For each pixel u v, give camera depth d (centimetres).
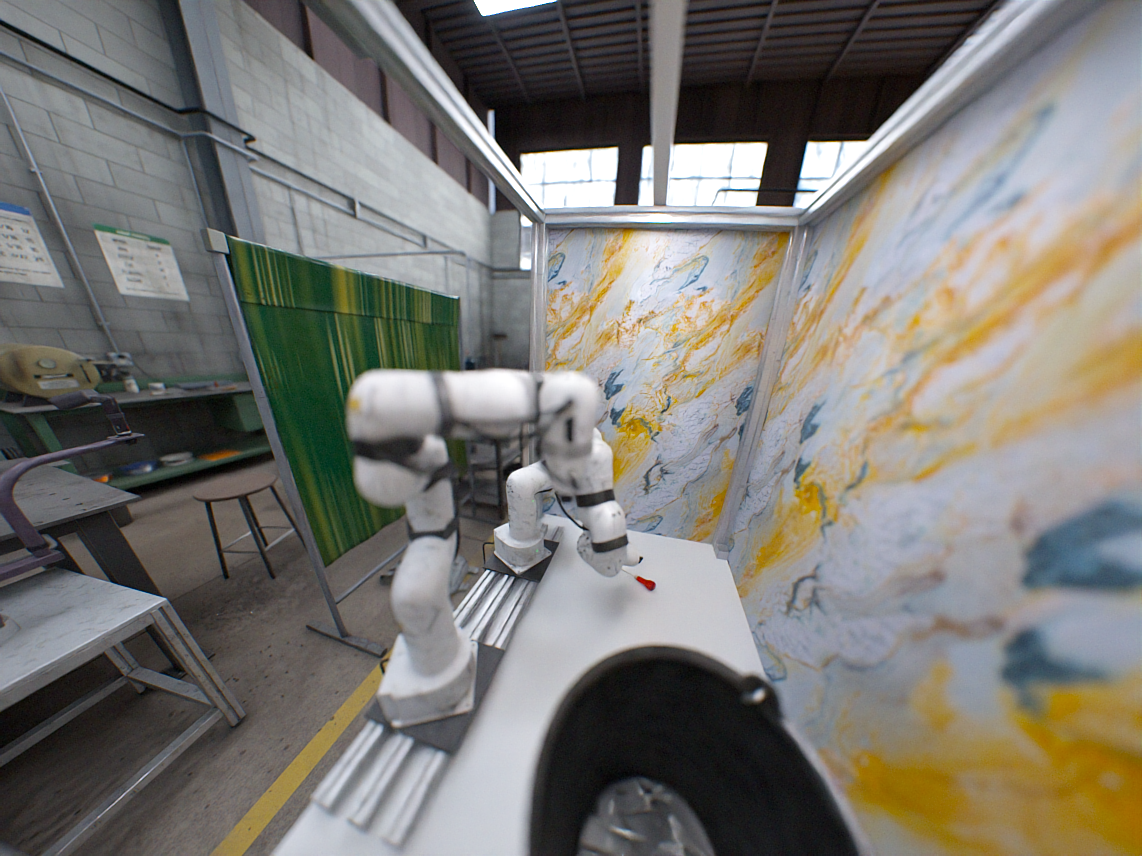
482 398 31.5
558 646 62.1
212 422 293.2
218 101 240.8
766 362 75.4
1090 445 19.0
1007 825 19.8
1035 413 22.3
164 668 110.6
